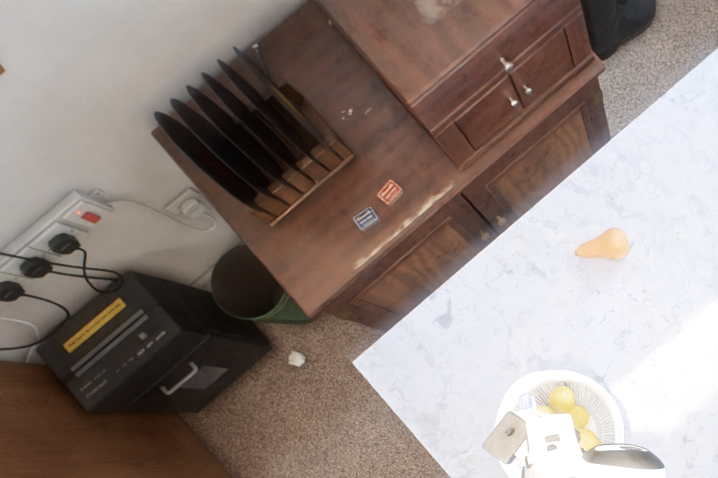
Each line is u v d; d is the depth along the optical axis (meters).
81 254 1.697
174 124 1.335
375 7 1.198
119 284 1.797
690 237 1.451
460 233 1.684
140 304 1.795
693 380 1.437
